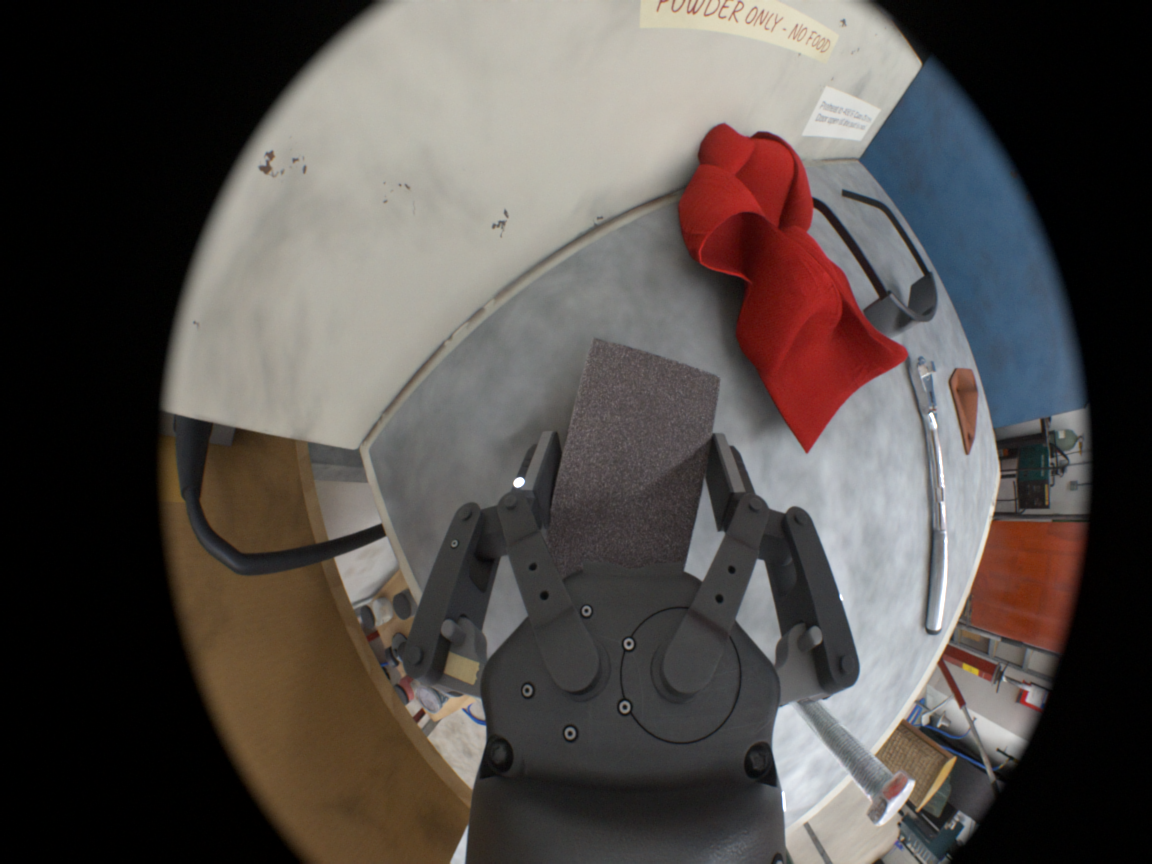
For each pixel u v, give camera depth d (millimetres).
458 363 148
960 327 166
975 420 152
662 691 52
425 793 115
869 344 121
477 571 94
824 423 133
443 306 126
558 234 142
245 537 69
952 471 150
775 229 105
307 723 61
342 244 53
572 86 62
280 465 131
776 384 135
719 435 120
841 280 152
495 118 59
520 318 150
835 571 143
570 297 151
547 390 147
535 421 146
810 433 127
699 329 151
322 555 122
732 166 115
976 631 418
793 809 127
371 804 65
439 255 98
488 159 74
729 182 114
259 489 97
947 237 163
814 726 97
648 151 116
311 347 68
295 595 108
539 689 53
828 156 170
